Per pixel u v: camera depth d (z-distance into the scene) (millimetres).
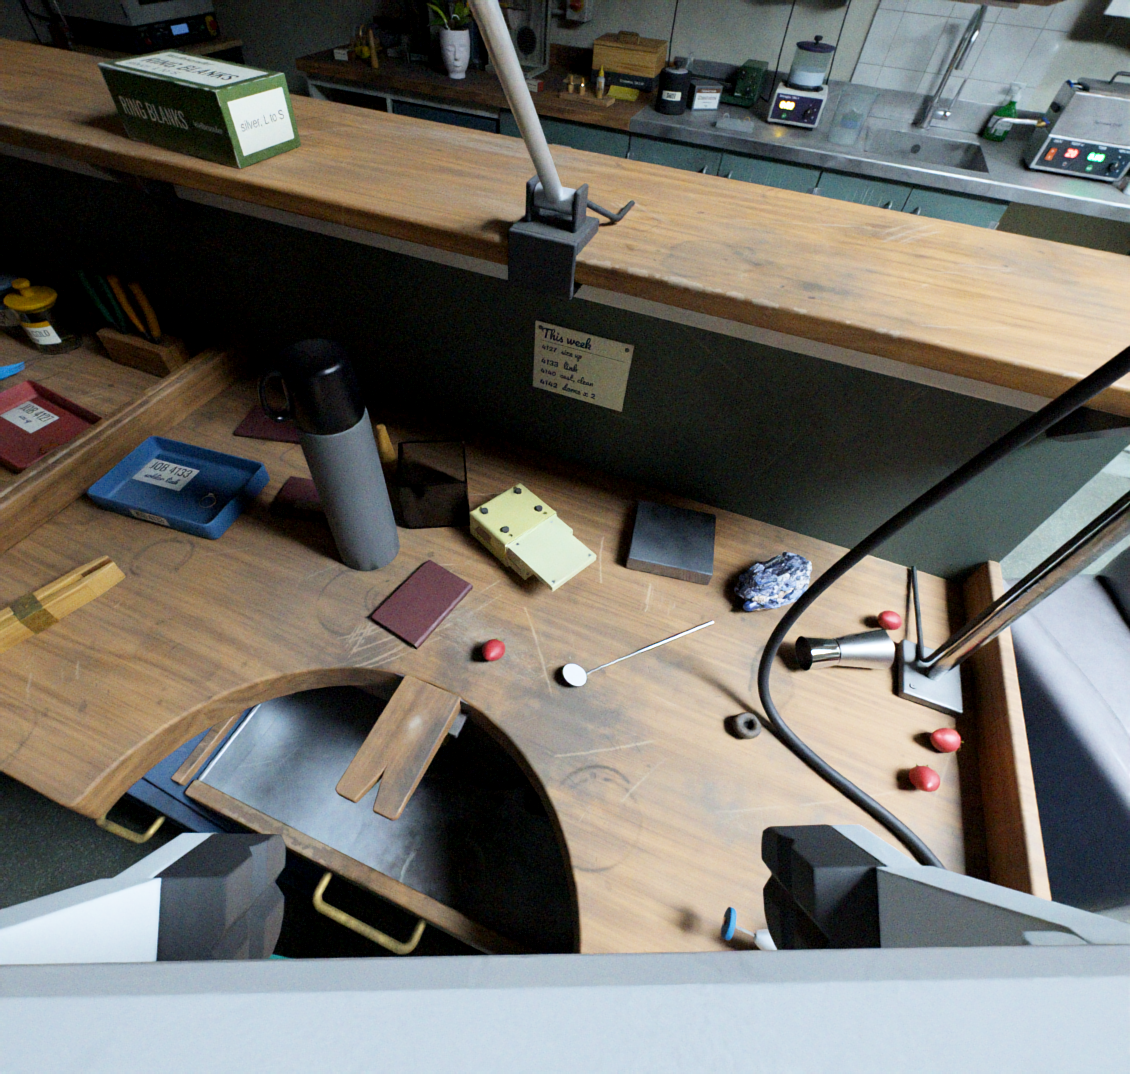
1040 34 1930
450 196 525
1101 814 783
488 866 672
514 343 689
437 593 629
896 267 479
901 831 495
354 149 592
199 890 72
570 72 2427
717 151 2029
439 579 641
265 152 554
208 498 706
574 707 562
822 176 1966
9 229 899
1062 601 1262
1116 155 1784
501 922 637
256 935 81
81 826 1304
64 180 779
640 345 627
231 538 673
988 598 622
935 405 554
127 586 623
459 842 686
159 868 74
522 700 563
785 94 1998
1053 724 847
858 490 653
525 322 662
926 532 658
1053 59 1965
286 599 623
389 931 1209
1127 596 1267
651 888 465
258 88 525
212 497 708
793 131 2038
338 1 2661
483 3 277
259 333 850
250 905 80
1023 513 597
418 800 714
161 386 771
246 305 818
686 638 619
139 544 660
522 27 2358
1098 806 787
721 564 688
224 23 2926
